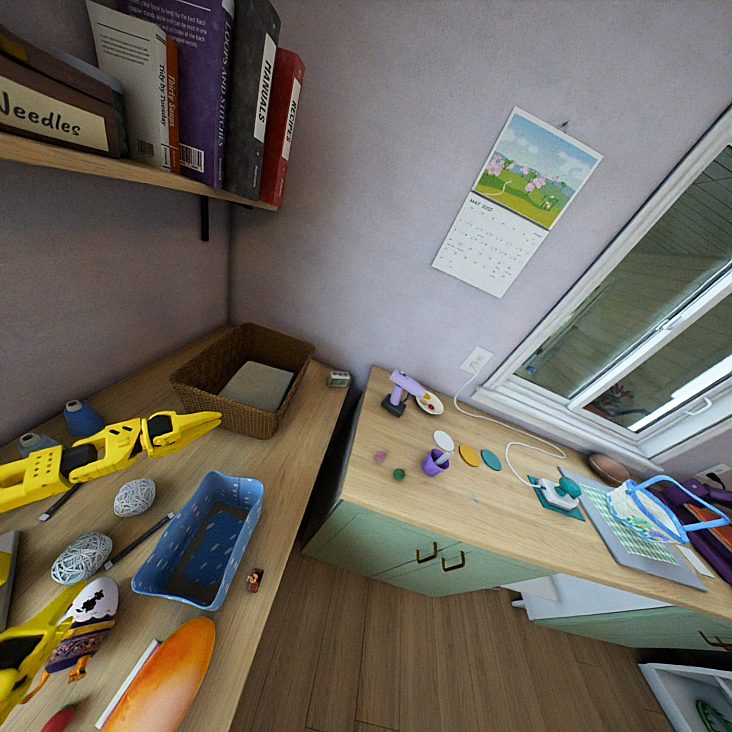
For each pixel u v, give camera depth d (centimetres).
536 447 88.4
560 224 56.8
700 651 101.8
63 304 38.3
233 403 48.0
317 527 69.3
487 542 47.6
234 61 30.6
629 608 68.2
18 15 21.7
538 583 90.9
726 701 90.2
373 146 55.5
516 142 49.4
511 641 92.4
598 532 61.3
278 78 38.9
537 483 68.8
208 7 25.7
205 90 31.2
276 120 42.8
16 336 33.0
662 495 87.6
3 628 22.4
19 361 34.5
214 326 87.9
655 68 38.0
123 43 26.1
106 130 25.0
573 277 63.0
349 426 97.7
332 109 52.6
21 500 18.6
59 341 39.8
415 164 56.1
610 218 53.6
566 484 61.9
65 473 21.1
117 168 25.8
